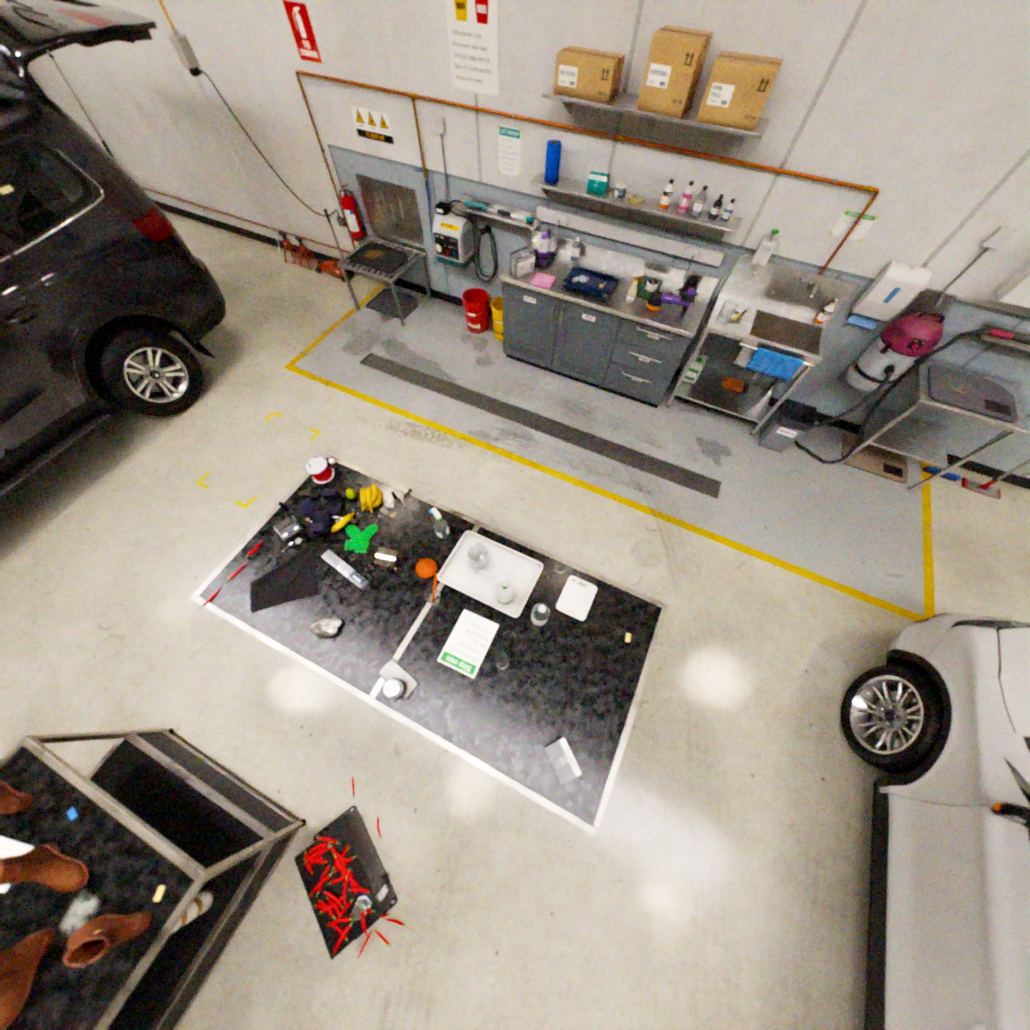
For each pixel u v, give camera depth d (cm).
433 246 407.8
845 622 281.9
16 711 245.6
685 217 278.5
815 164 242.3
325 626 188.5
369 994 189.4
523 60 262.6
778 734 246.5
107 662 260.5
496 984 191.7
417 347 419.0
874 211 247.4
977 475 348.2
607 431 366.0
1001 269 243.5
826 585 295.4
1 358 251.4
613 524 317.8
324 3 284.9
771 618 282.4
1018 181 214.2
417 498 230.9
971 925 149.4
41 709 246.4
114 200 274.2
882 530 319.3
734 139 249.0
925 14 187.3
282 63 329.9
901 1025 157.3
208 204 504.0
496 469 342.6
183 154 455.8
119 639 267.7
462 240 363.6
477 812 224.6
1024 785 158.3
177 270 317.8
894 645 237.8
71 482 328.7
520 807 226.1
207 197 494.7
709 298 319.2
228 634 270.6
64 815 156.0
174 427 359.6
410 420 368.5
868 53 202.6
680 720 249.4
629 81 248.7
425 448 352.6
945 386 282.2
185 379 357.4
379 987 190.6
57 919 141.5
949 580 299.0
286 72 334.2
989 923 143.9
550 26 244.5
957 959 149.3
